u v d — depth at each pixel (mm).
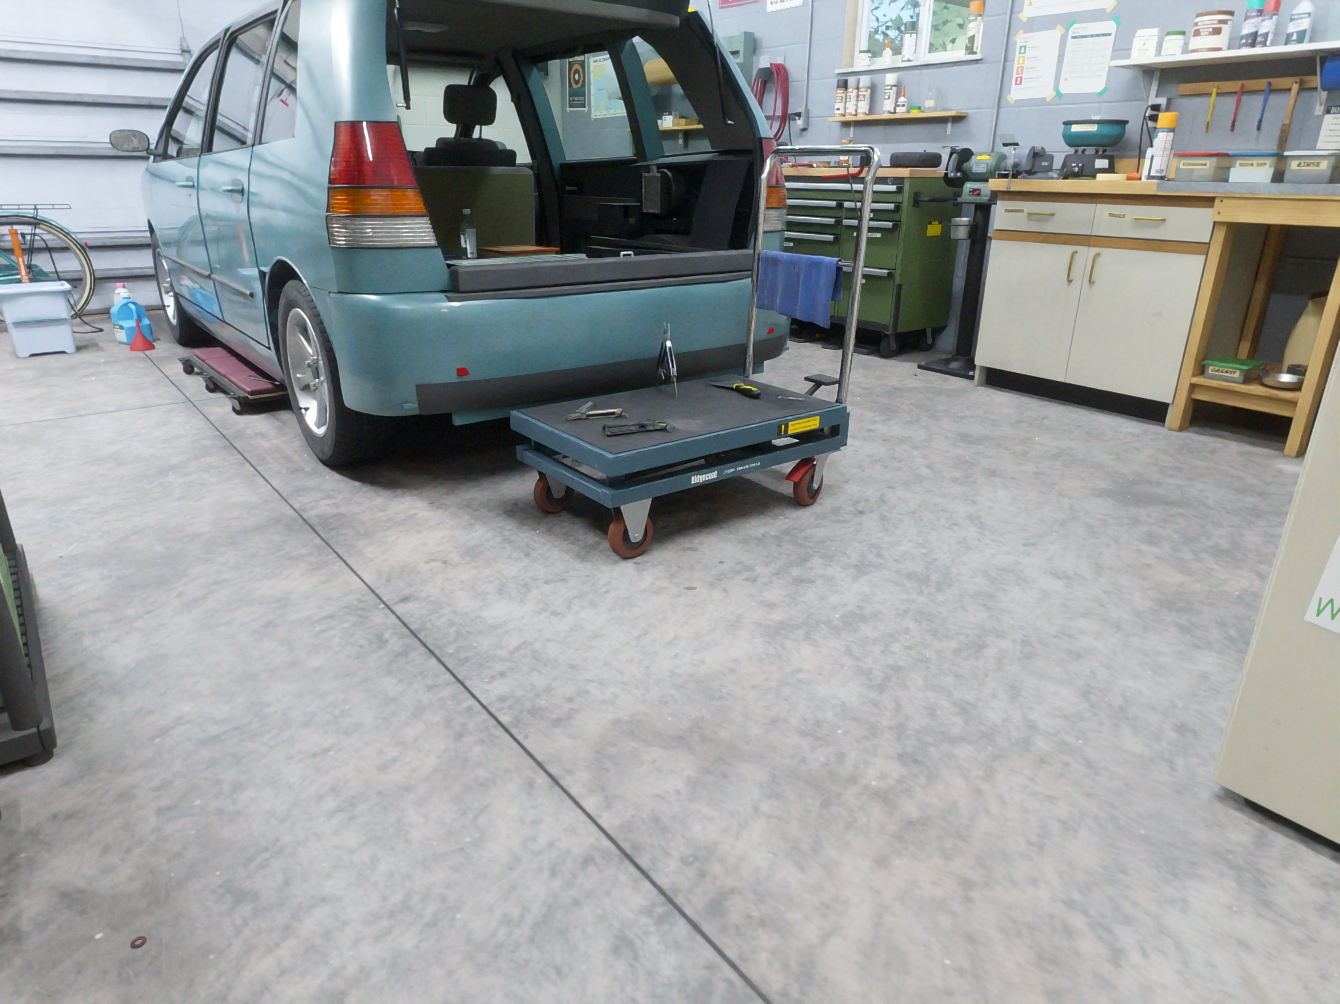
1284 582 1210
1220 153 2988
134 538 2263
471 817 1304
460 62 4063
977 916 1140
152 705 1565
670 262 2718
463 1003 1013
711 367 2905
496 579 2060
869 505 2544
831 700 1603
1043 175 3555
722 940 1100
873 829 1289
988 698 1614
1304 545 1181
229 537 2276
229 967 1055
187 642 1773
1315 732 1220
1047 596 2008
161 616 1874
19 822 1284
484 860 1223
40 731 1385
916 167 4298
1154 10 3588
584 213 4069
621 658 1733
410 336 2281
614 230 3858
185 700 1581
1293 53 3131
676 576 2086
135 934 1099
